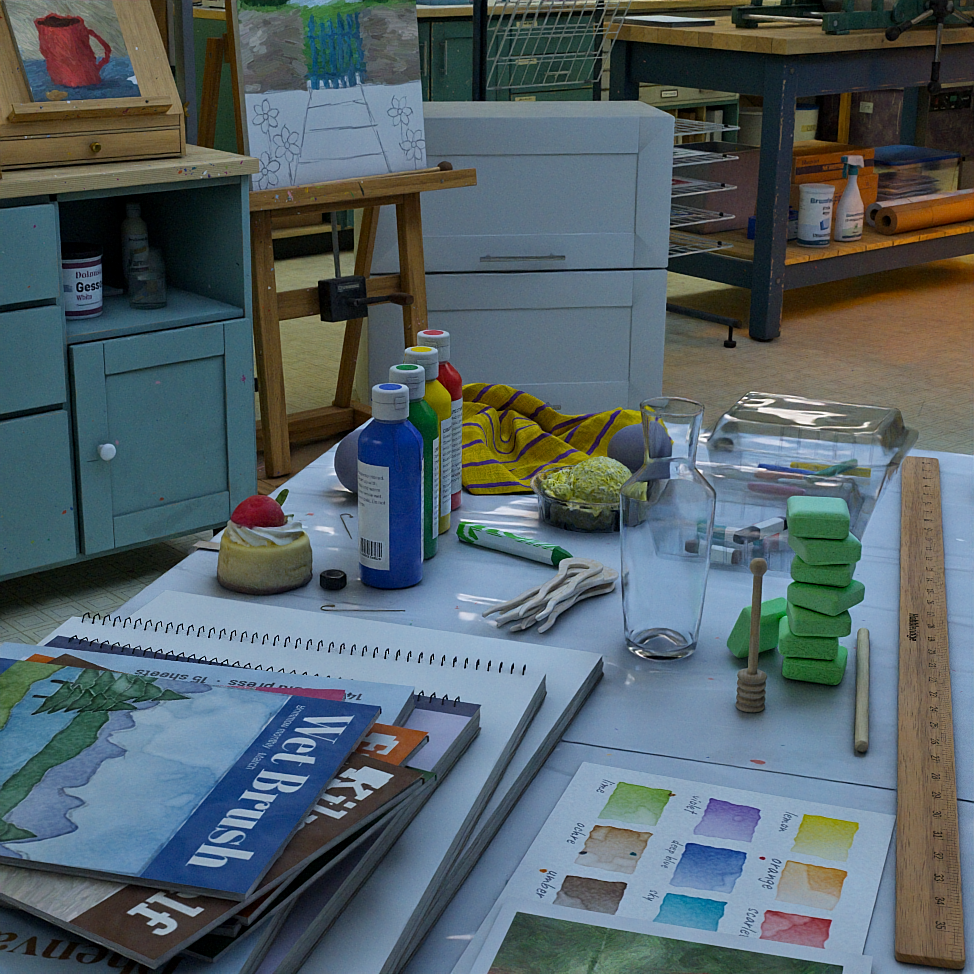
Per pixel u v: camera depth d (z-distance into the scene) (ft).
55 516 10.422
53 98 10.129
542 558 4.899
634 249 14.534
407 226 12.841
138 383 10.595
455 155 14.067
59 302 10.165
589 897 3.258
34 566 10.412
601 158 14.269
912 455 5.930
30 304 10.049
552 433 5.891
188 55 14.409
